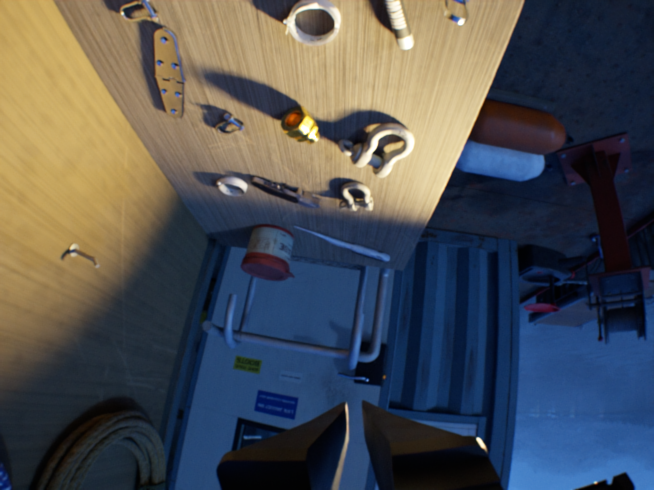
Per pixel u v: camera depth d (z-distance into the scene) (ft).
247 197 2.122
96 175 1.422
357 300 3.150
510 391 6.058
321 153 1.624
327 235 2.434
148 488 1.843
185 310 2.548
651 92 3.202
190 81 1.298
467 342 6.508
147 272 1.976
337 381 5.302
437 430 0.338
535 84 3.719
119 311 1.728
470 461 0.293
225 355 6.015
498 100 4.016
